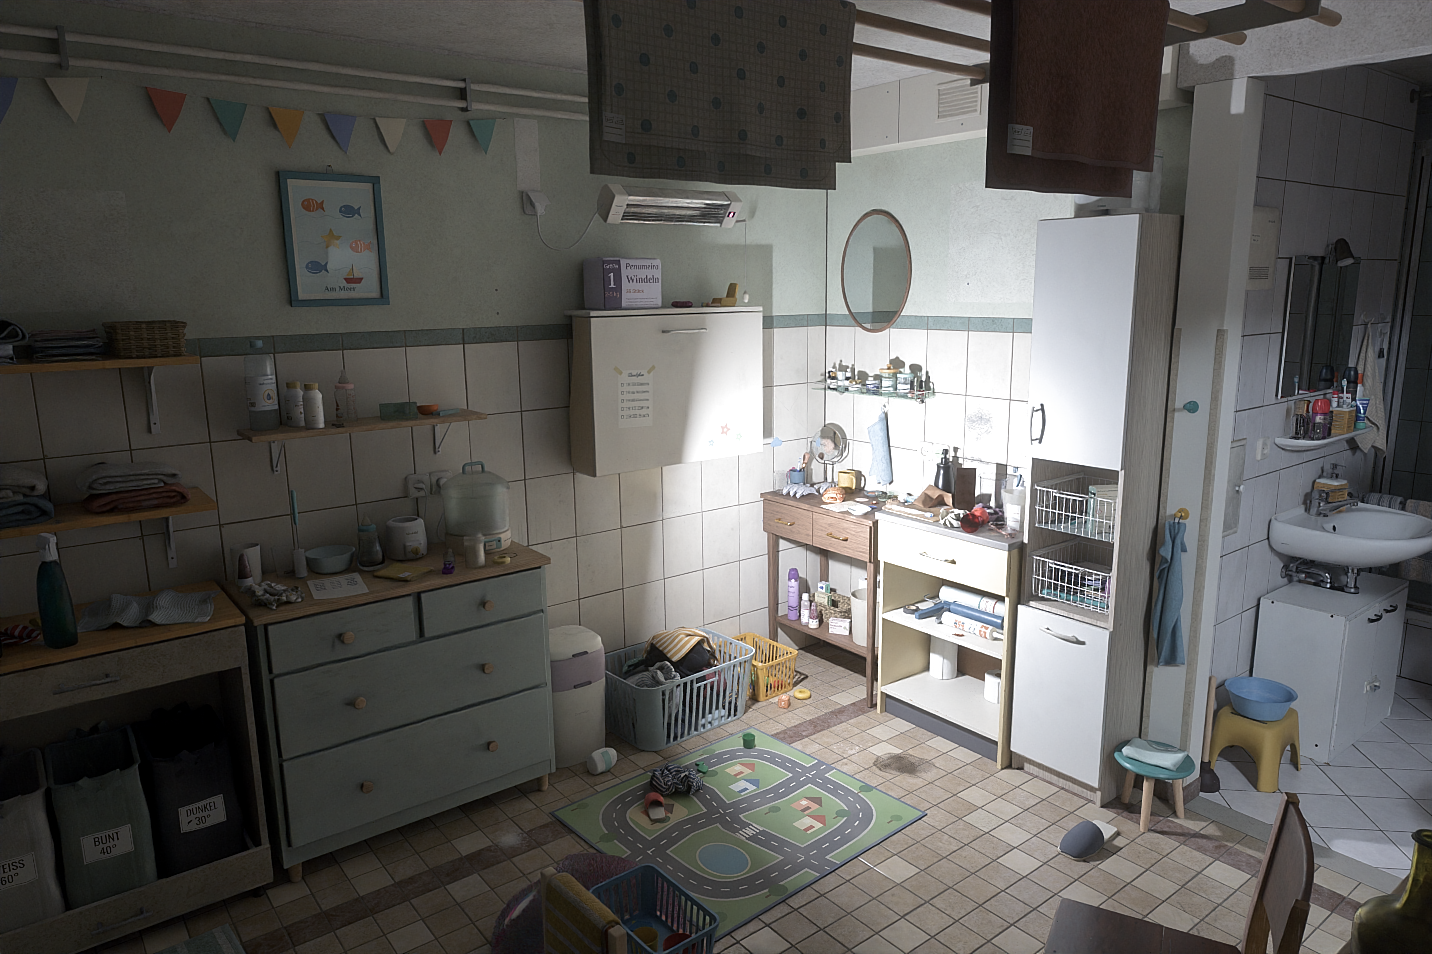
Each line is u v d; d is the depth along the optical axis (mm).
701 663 3641
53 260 2512
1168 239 2858
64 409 2576
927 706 3612
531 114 3238
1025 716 3284
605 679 3752
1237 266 2806
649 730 3498
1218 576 3281
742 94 1372
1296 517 3553
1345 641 3290
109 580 2700
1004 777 3314
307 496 3002
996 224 3517
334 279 2951
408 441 3178
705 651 3712
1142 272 2794
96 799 2444
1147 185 2829
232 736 2836
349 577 2891
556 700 3349
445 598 2891
